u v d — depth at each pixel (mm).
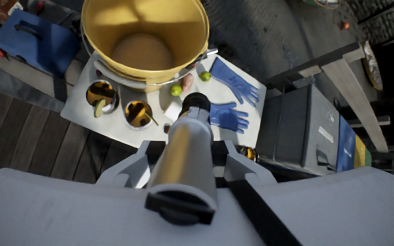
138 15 396
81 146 805
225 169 84
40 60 449
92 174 808
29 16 431
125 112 381
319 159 535
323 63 512
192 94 185
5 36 384
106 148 864
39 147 698
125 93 464
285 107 687
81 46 648
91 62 431
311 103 556
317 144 538
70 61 607
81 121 401
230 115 600
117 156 883
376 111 1040
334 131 629
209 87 589
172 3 359
